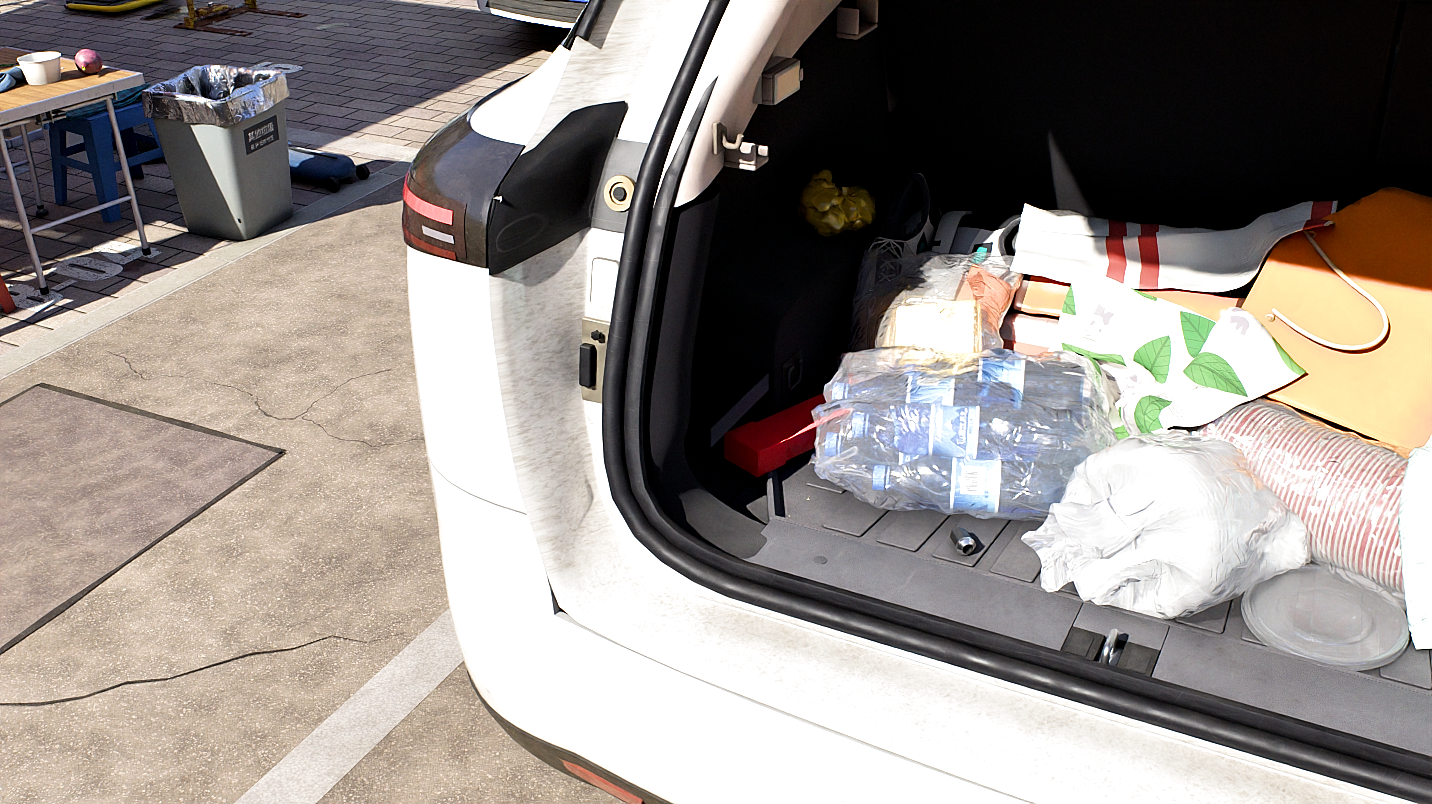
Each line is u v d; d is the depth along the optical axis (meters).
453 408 1.586
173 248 4.289
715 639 1.541
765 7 1.512
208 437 3.270
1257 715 1.299
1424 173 1.779
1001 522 1.669
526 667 1.666
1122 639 1.430
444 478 1.651
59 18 6.968
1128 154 1.962
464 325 1.536
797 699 1.459
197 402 3.422
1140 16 1.799
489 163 1.517
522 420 1.560
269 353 3.648
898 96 2.069
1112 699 1.356
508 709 1.745
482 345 1.531
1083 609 1.475
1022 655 1.395
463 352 1.548
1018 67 1.939
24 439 3.277
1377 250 1.724
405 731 2.386
